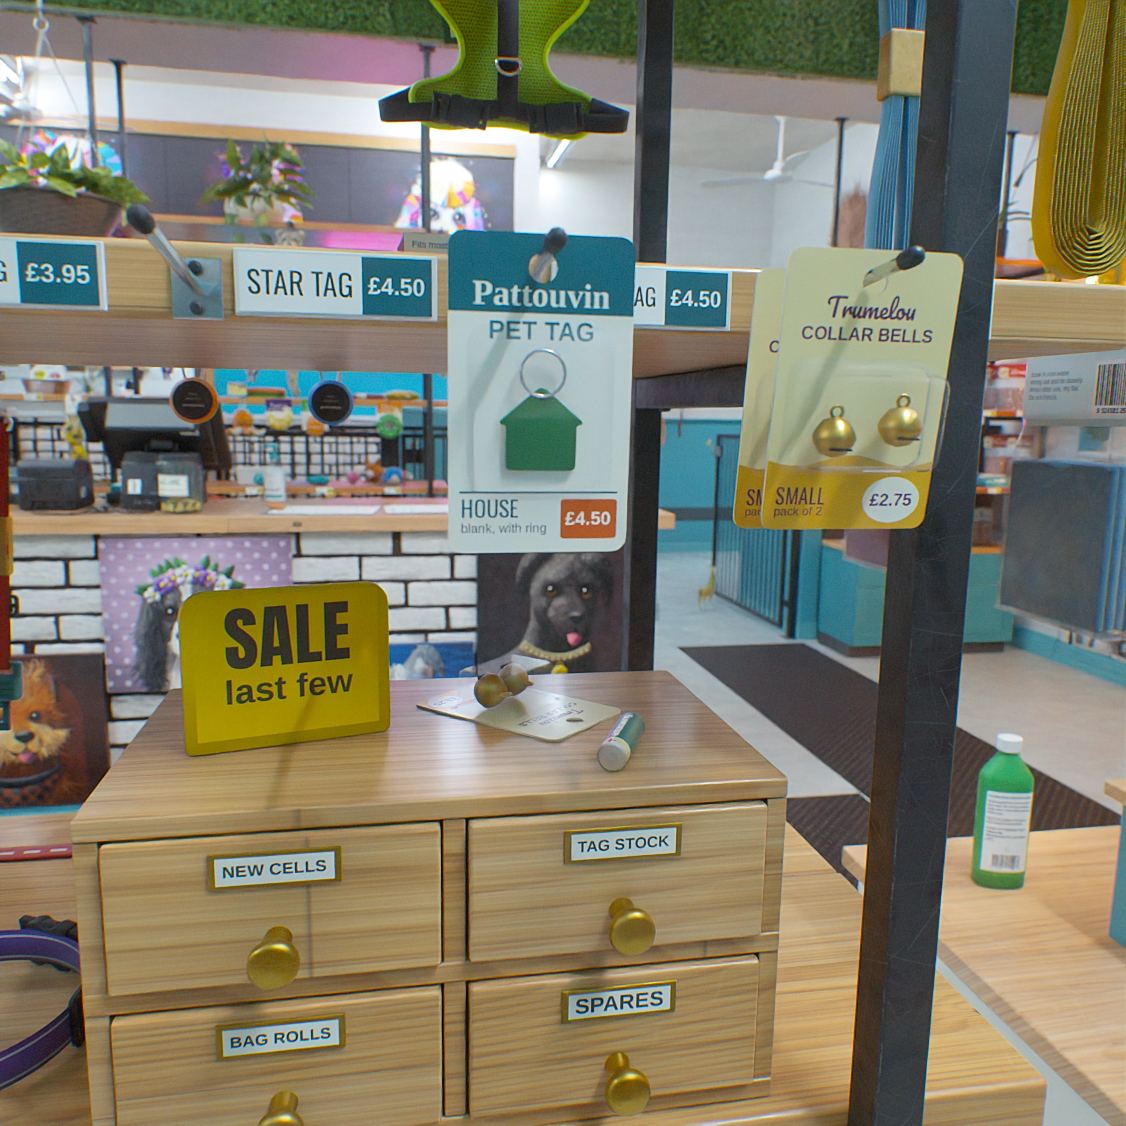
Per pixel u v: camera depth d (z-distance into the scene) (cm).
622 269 31.1
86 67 374.0
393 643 278.3
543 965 42.8
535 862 41.4
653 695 56.1
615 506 32.7
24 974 55.3
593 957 43.2
